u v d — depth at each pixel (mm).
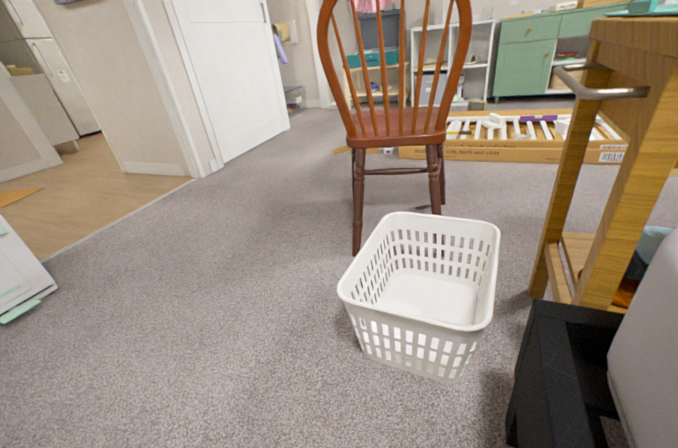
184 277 1285
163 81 1960
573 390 397
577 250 805
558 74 605
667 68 375
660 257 329
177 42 1975
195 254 1424
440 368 824
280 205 1758
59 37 2118
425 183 1803
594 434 398
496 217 1421
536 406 433
